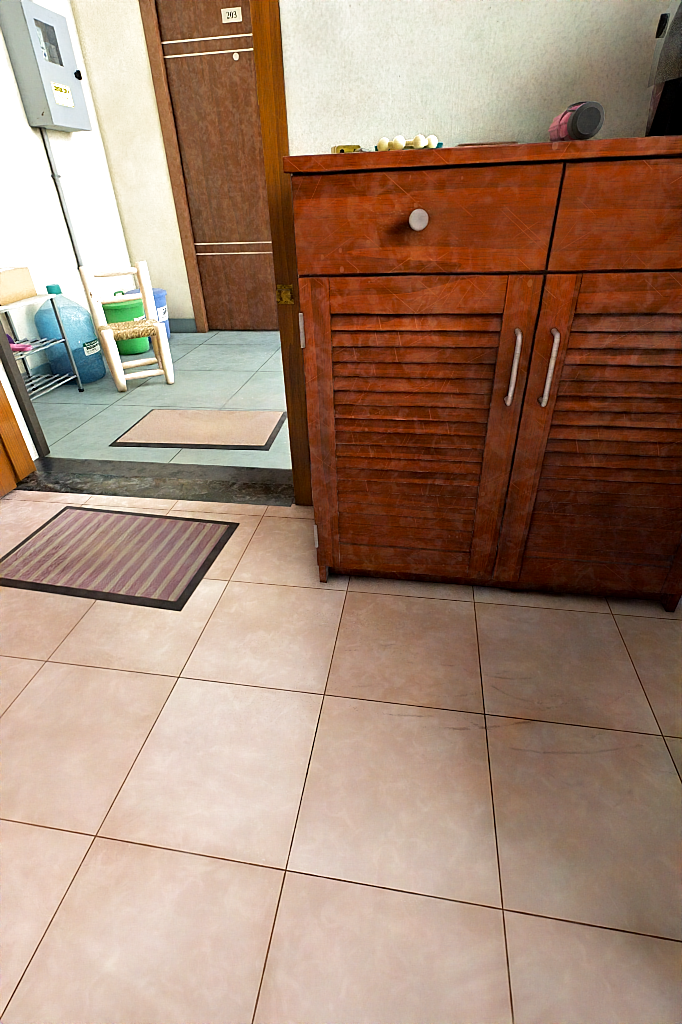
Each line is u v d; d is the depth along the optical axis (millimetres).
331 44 983
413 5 935
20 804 825
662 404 887
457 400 943
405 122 1029
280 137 1074
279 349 3164
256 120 2930
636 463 950
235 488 1674
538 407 919
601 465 961
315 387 970
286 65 1012
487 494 1032
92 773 865
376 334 906
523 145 715
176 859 748
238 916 686
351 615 1164
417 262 824
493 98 986
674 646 1054
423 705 955
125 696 997
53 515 1582
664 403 886
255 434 2034
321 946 656
